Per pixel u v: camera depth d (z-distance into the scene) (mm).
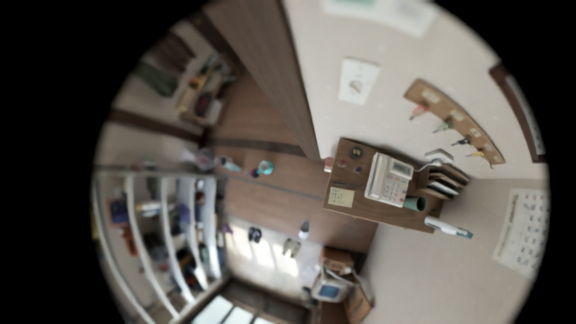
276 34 67
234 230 1518
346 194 471
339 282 1015
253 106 969
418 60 70
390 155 448
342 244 1252
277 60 121
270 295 1636
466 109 90
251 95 951
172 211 761
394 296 576
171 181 752
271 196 1239
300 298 1597
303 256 1484
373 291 830
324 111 306
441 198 444
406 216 473
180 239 801
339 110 284
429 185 402
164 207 512
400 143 351
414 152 367
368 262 1139
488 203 200
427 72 81
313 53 114
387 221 482
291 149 1003
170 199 771
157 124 381
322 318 905
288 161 1021
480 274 157
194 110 699
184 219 809
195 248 878
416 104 152
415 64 79
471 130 114
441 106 120
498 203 154
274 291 1615
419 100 139
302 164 1017
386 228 1018
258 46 84
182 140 750
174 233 752
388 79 133
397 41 56
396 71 109
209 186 1073
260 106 966
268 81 178
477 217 245
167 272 552
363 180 469
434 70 70
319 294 1046
